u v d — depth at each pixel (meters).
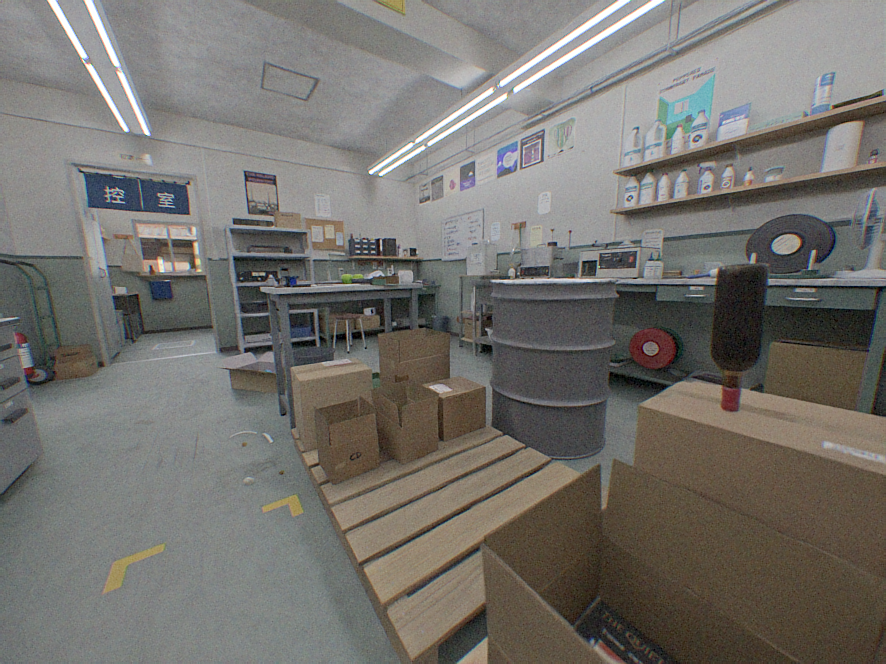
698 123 2.118
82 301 3.286
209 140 3.696
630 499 0.678
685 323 2.415
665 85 2.356
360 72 2.850
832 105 1.652
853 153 1.633
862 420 0.615
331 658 0.765
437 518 1.058
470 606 0.775
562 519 0.631
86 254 3.254
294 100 3.279
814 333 1.897
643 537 0.656
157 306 5.542
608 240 2.812
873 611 0.429
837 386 1.636
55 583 0.968
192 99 3.227
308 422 1.462
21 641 0.813
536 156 3.309
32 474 1.522
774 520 0.553
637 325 2.693
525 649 0.449
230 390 2.626
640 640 0.637
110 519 1.225
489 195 3.913
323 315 4.347
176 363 3.513
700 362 2.365
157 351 4.129
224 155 3.791
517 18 2.281
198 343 4.602
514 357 1.594
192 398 2.464
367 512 1.091
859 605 0.438
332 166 4.469
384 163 4.143
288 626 0.837
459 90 3.156
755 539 0.523
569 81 2.943
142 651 0.786
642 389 2.480
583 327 1.459
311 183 4.366
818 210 1.835
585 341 1.472
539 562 0.594
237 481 1.441
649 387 2.520
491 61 2.498
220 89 3.067
